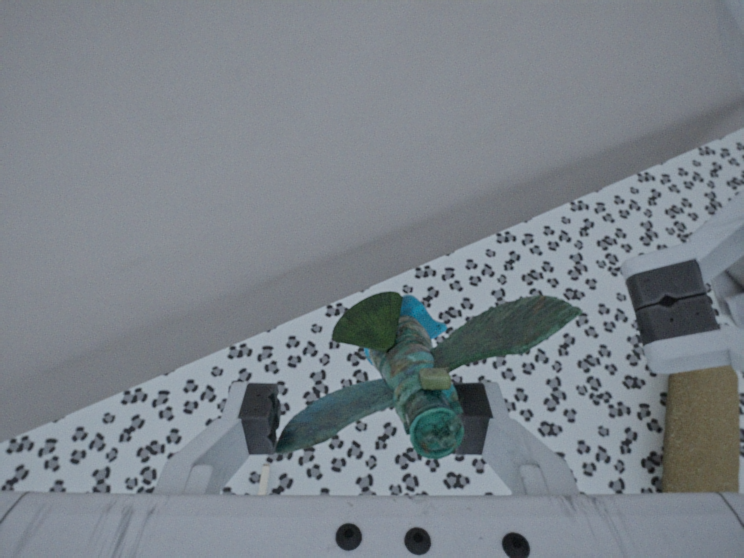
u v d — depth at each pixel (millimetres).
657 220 592
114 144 291
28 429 643
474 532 102
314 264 575
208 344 656
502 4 329
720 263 127
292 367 493
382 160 439
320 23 279
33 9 207
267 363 494
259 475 450
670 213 597
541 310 136
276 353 499
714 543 99
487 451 146
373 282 727
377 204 510
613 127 603
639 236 580
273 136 347
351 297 529
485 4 322
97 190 318
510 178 604
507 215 723
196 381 483
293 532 103
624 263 133
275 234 472
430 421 129
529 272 552
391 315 190
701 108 681
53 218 323
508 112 460
